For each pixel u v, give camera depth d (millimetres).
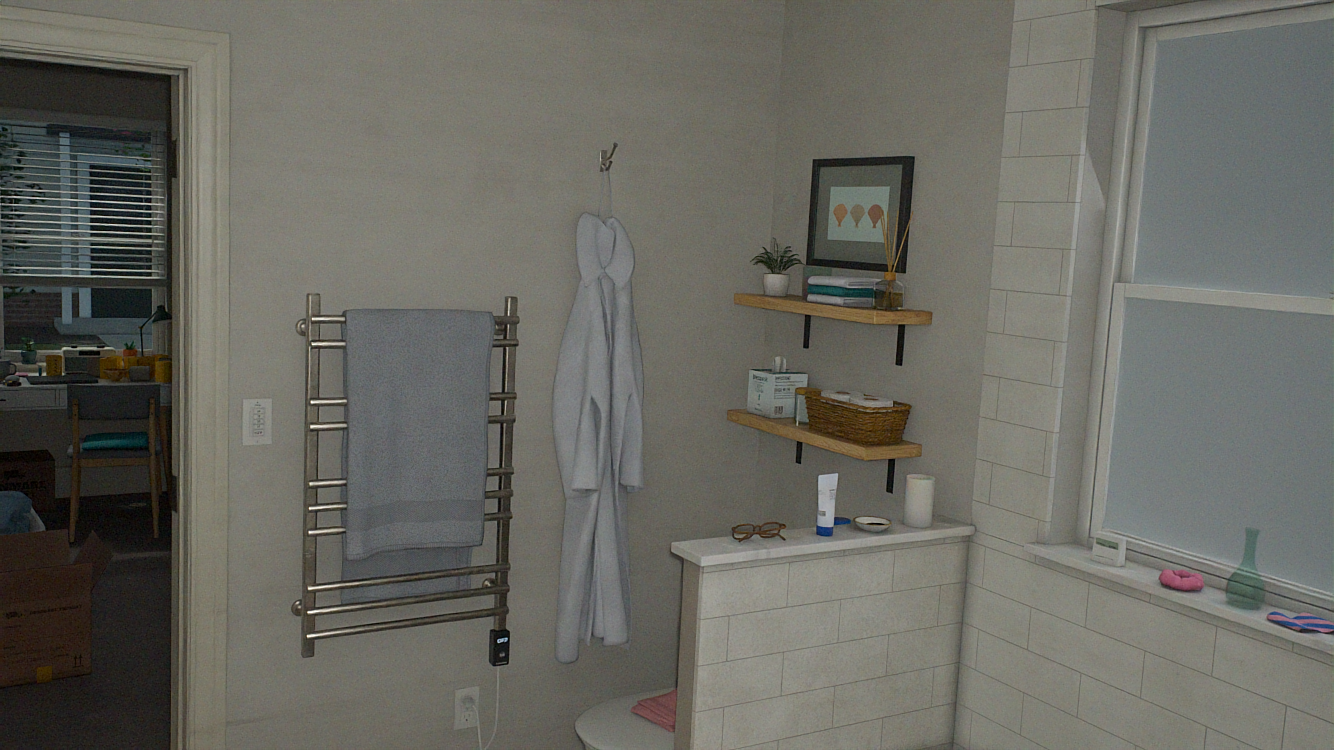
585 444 3223
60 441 7013
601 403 3239
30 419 6920
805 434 3200
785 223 3575
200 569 2907
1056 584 2706
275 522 2995
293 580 3037
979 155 2902
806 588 2695
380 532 2988
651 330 3471
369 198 3008
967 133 2935
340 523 3079
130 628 4958
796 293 3535
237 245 2863
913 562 2851
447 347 3017
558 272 3297
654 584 3591
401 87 3012
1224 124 2478
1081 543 2766
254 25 2820
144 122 7004
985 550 2889
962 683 2964
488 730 3372
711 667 2589
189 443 2867
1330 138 2293
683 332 3527
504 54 3137
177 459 2995
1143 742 2520
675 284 3492
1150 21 2585
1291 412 2344
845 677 2789
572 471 3309
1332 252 2293
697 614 2569
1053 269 2695
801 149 3502
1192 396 2527
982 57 2889
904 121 3125
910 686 2899
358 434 2918
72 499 6134
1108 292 2689
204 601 2920
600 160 3314
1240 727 2332
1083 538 2761
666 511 3579
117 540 6219
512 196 3200
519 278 3241
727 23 3466
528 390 3298
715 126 3491
